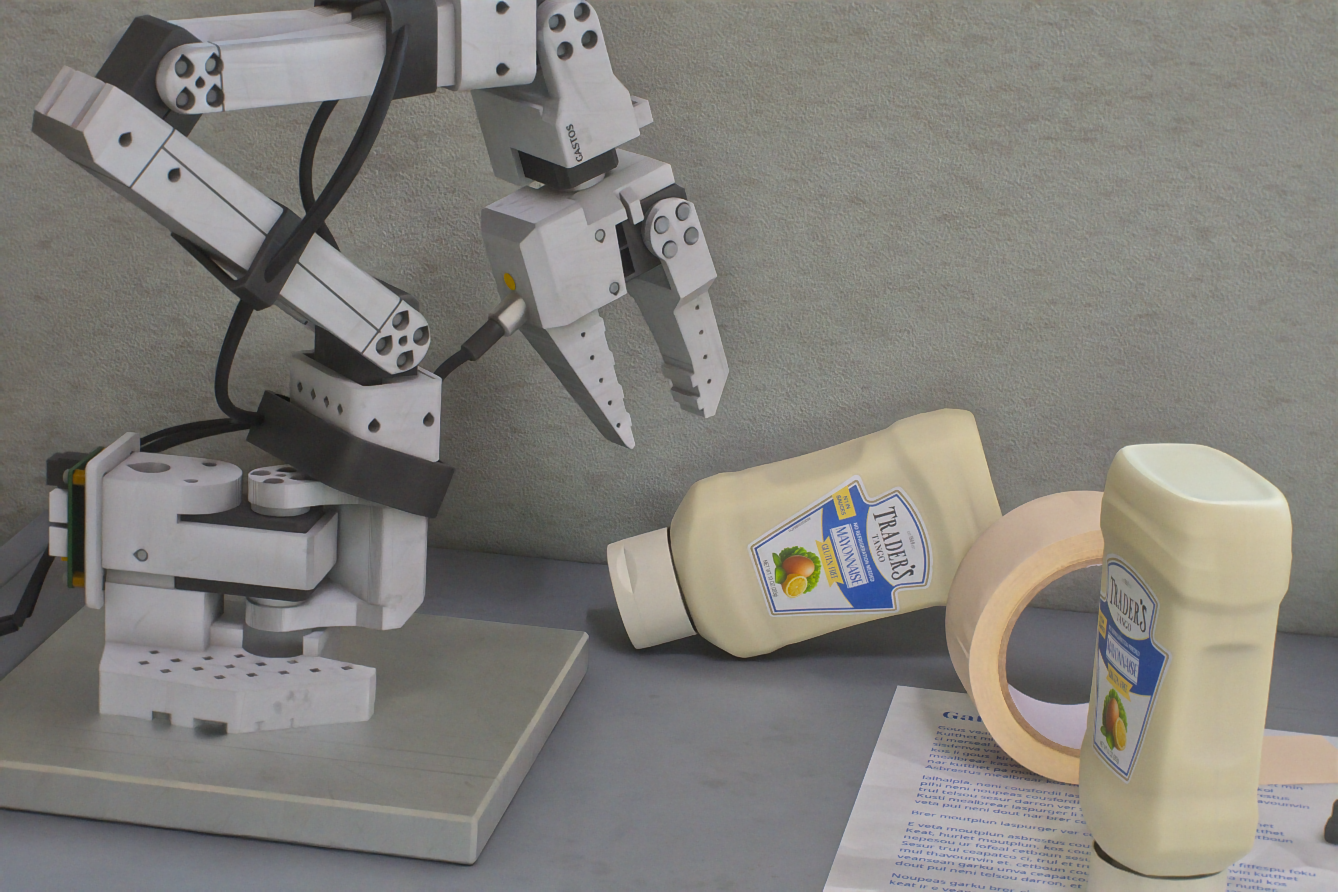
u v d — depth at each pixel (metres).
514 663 1.111
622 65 1.226
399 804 0.982
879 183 1.223
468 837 0.976
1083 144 1.208
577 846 1.000
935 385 1.241
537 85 1.068
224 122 1.256
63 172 1.272
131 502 1.048
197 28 1.014
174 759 1.007
